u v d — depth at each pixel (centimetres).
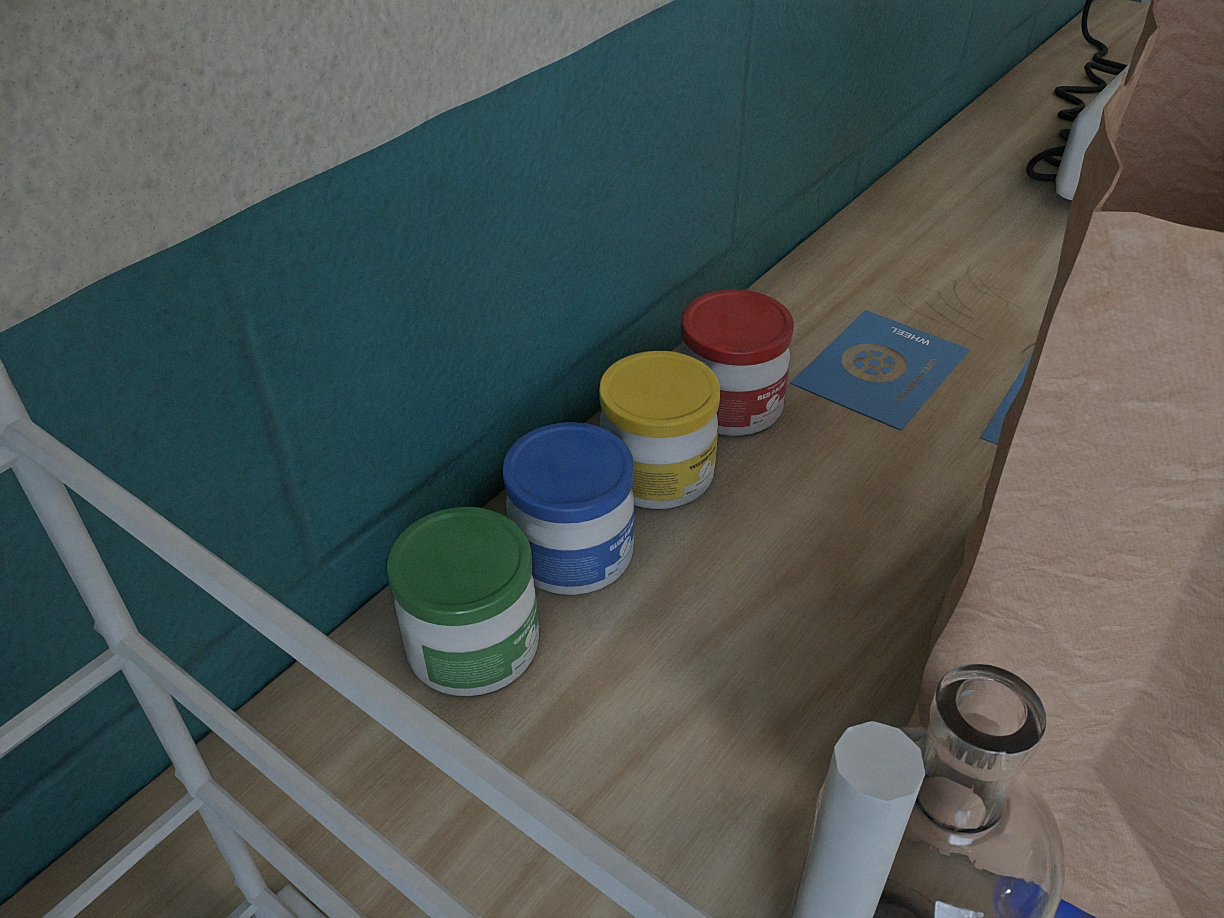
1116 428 33.2
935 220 99.0
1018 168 106.5
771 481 72.6
